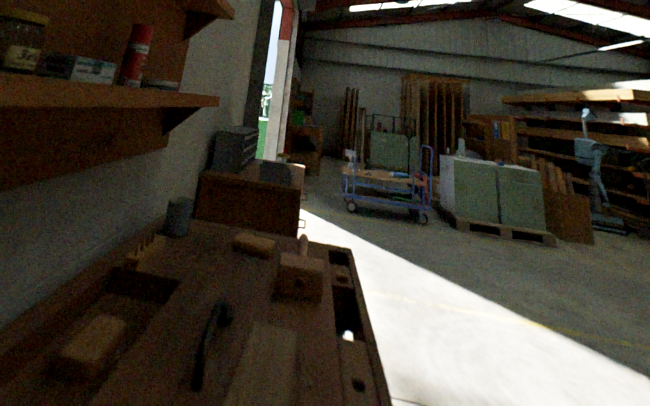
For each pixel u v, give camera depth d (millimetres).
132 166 1019
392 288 2679
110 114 848
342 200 5110
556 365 2027
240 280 842
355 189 4840
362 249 3368
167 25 1117
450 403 1647
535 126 9094
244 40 2366
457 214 4522
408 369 1834
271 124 5431
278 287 809
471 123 6932
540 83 10256
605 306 2854
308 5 5889
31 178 624
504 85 10322
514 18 10851
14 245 626
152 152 1140
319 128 7136
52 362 596
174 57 1194
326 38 11318
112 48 831
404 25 11211
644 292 3242
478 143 6448
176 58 1211
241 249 995
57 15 649
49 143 659
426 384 1746
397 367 1838
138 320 730
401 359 1903
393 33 11160
